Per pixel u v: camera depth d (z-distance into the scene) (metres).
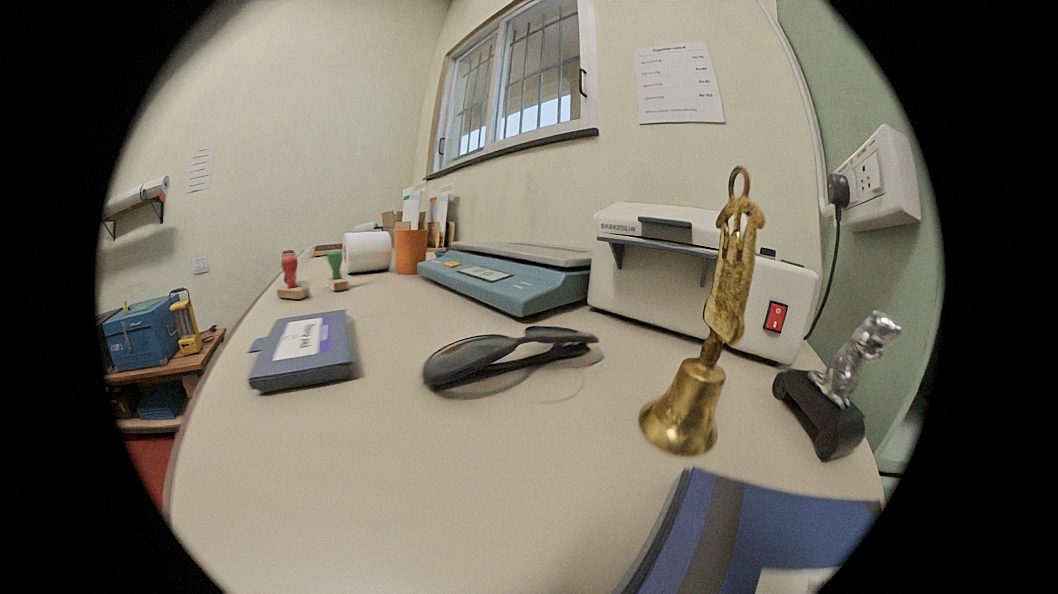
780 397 0.107
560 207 0.664
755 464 0.066
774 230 0.292
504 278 0.321
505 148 0.760
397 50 0.976
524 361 0.177
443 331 0.232
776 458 0.062
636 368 0.181
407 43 0.991
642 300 0.262
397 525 0.054
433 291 0.371
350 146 1.065
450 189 0.990
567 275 0.299
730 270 0.090
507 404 0.137
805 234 0.238
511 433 0.114
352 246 0.424
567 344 0.223
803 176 0.212
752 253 0.070
